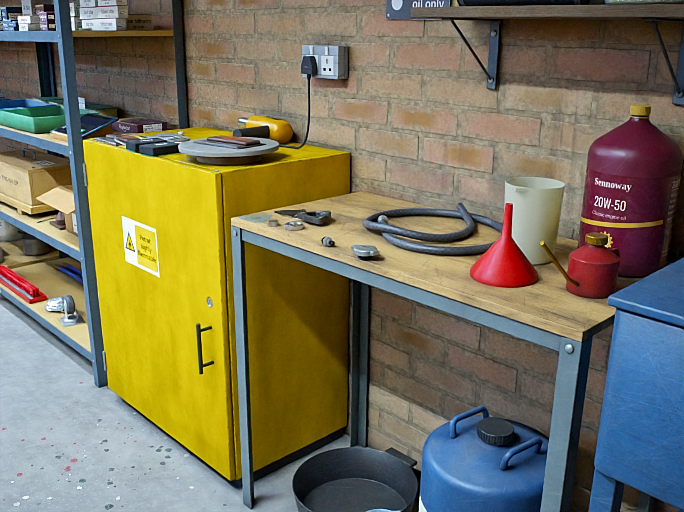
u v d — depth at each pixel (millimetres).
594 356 1551
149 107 2730
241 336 1746
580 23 1417
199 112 2484
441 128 1728
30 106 3192
